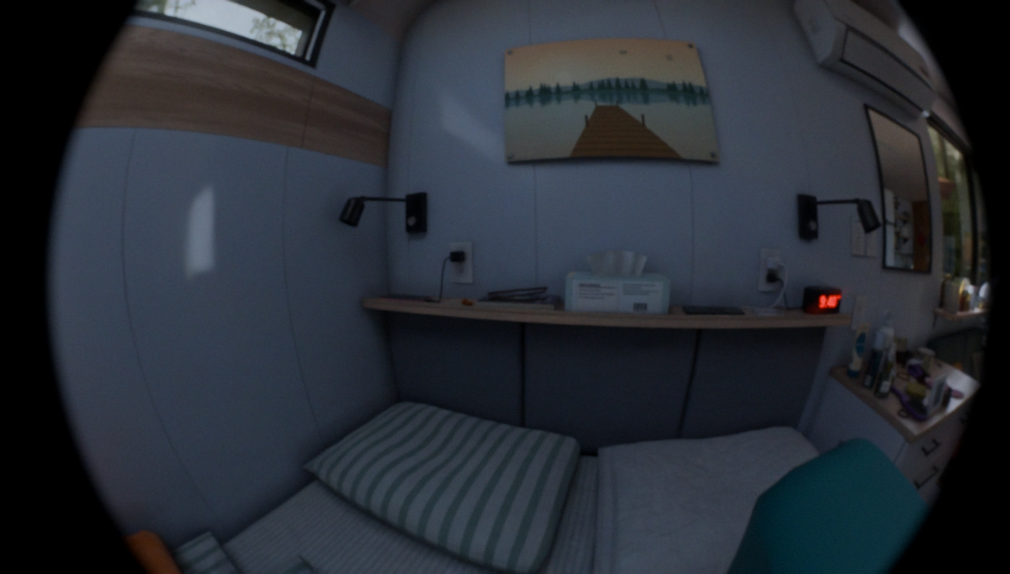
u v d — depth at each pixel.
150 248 0.207
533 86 0.683
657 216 0.665
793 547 0.055
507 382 0.778
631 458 0.548
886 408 0.237
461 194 0.807
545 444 0.617
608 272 0.653
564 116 0.675
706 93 0.550
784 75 0.457
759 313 0.533
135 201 0.159
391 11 0.664
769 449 0.433
